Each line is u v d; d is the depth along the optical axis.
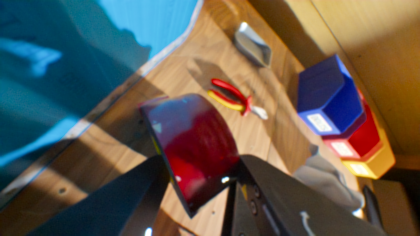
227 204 0.111
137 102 0.159
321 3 0.393
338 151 0.414
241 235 0.081
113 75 0.109
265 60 0.341
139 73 0.154
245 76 0.289
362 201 0.236
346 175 0.443
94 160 0.123
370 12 0.358
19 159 0.074
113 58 0.095
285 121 0.323
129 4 0.075
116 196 0.050
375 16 0.359
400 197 0.633
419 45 0.360
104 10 0.064
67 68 0.067
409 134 0.588
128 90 0.157
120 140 0.139
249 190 0.069
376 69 0.457
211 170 0.071
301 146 0.331
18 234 0.087
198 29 0.256
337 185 0.253
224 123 0.083
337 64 0.344
